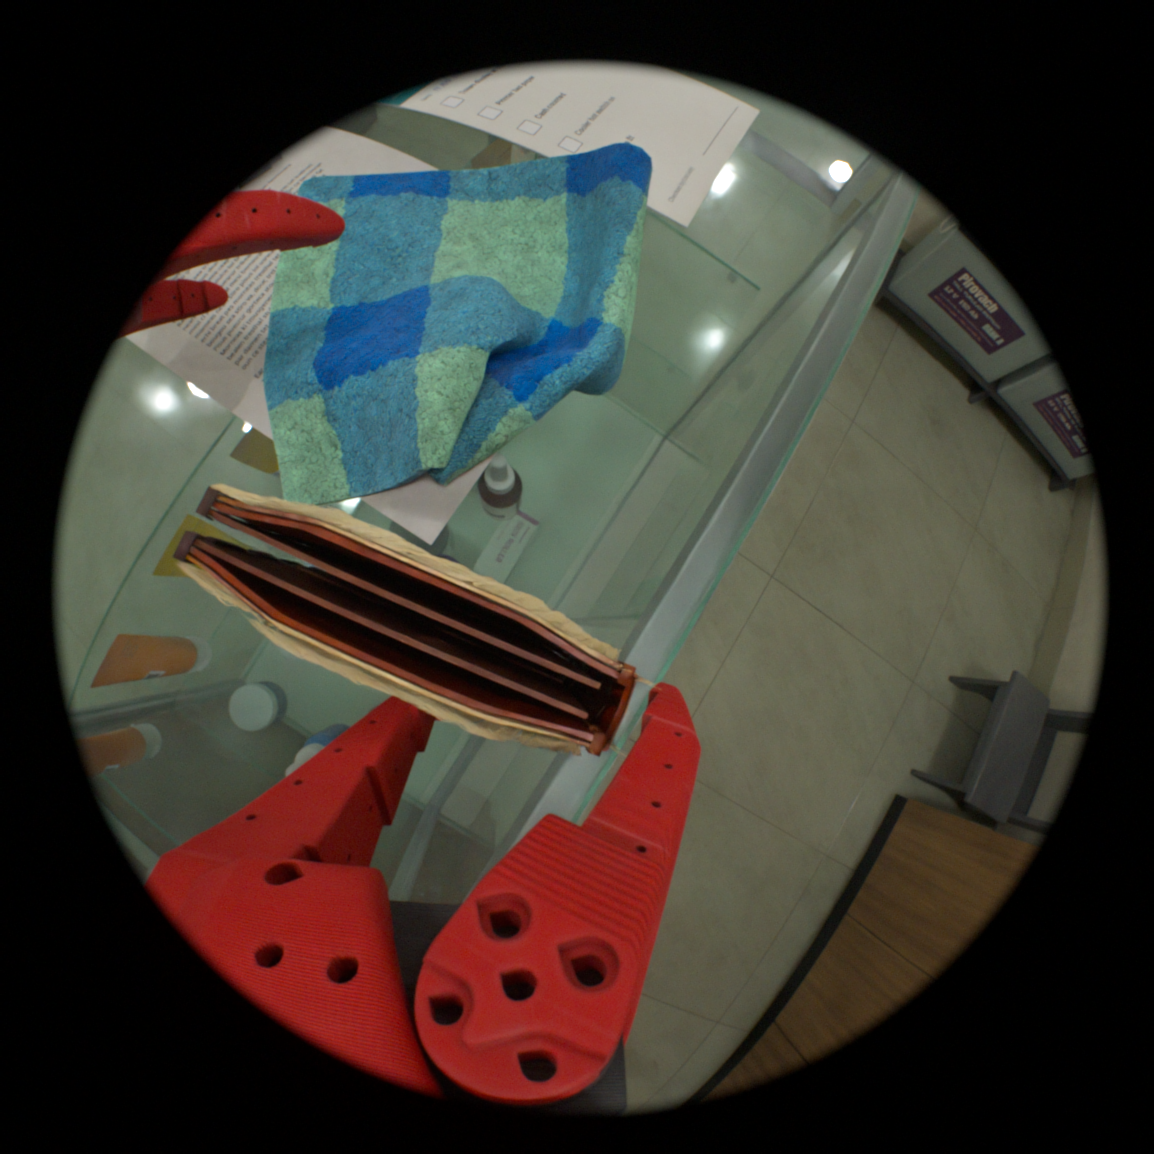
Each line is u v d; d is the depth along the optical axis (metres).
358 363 0.180
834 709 1.301
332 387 0.183
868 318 1.434
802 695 1.288
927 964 0.855
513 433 0.189
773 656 1.283
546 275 0.214
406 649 0.117
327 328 0.194
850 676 1.317
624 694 0.099
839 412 1.380
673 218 0.231
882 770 1.314
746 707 1.259
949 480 1.434
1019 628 1.444
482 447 0.187
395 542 0.086
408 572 0.088
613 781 0.080
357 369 0.179
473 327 0.173
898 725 1.333
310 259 0.197
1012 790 1.106
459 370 0.168
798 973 1.207
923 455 1.423
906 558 1.379
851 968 1.033
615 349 0.182
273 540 0.084
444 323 0.179
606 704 0.111
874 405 1.405
